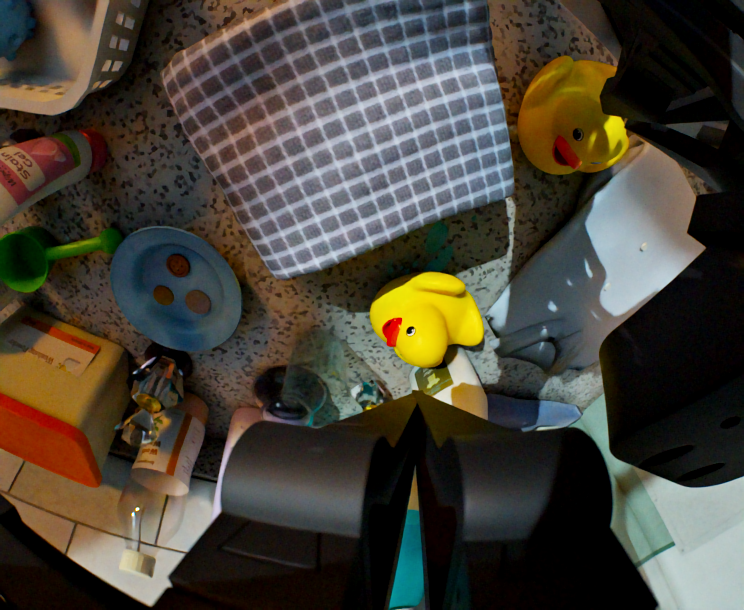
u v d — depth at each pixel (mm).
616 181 205
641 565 505
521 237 257
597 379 413
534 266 267
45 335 220
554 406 398
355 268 261
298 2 92
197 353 297
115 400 267
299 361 318
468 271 274
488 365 355
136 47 130
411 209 169
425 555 59
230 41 98
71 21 101
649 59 51
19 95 92
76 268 219
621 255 267
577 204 234
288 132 134
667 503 580
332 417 382
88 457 203
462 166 159
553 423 407
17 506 190
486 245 259
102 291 238
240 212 160
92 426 212
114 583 202
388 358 329
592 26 242
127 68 137
